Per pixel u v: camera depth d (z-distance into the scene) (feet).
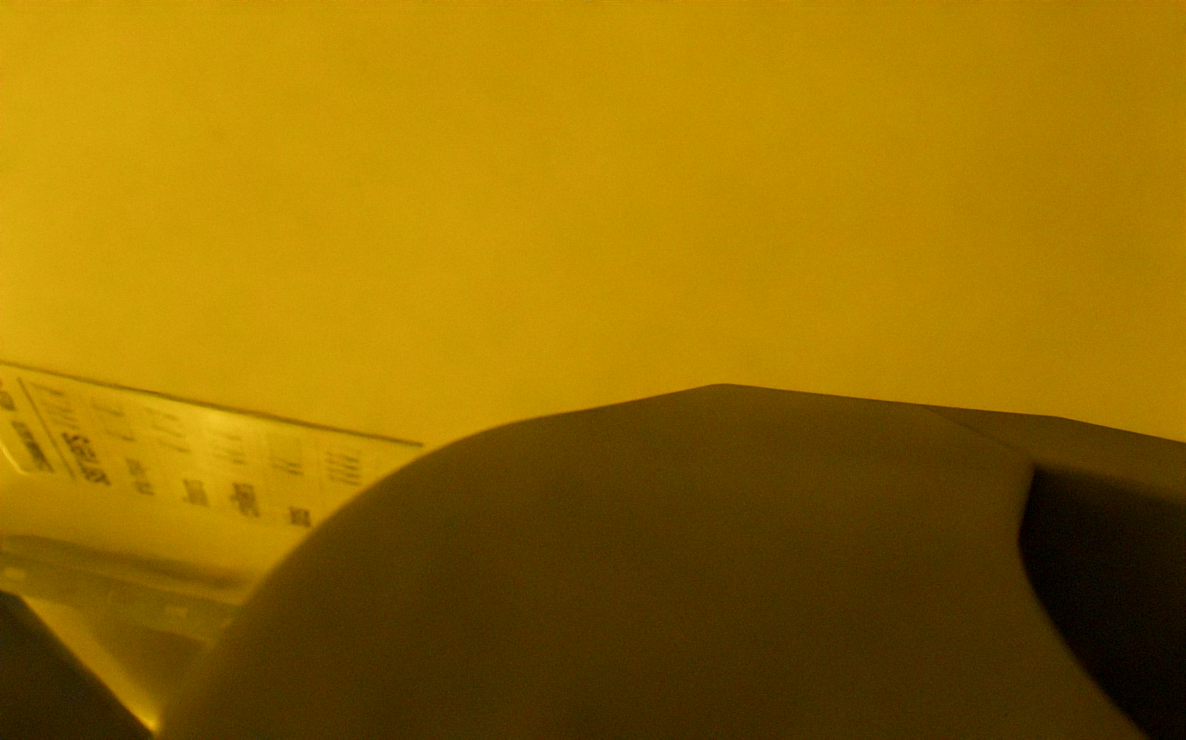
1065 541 0.181
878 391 1.909
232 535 3.159
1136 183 1.400
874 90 1.383
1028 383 1.806
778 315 1.789
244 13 1.522
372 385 2.247
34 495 3.287
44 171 1.915
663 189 1.610
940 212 1.525
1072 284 1.584
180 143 1.770
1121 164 1.380
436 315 1.993
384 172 1.714
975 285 1.632
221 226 1.921
